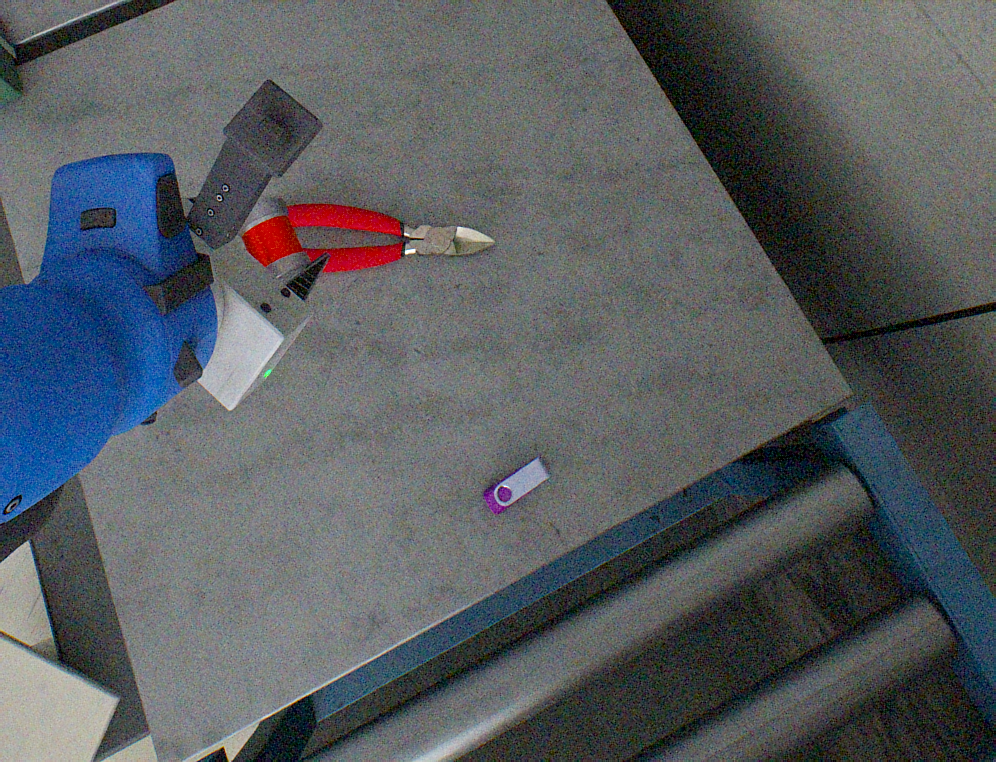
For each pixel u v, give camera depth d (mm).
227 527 771
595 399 804
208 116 927
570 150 900
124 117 929
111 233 476
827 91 955
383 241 868
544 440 792
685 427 792
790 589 1267
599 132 907
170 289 456
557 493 774
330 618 742
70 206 489
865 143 929
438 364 820
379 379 817
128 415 434
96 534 773
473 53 947
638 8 1328
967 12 722
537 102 922
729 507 1311
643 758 710
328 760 709
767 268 846
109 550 767
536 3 968
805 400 798
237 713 717
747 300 835
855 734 1197
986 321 862
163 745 710
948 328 926
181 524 774
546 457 786
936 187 850
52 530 801
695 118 1299
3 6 988
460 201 882
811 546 758
